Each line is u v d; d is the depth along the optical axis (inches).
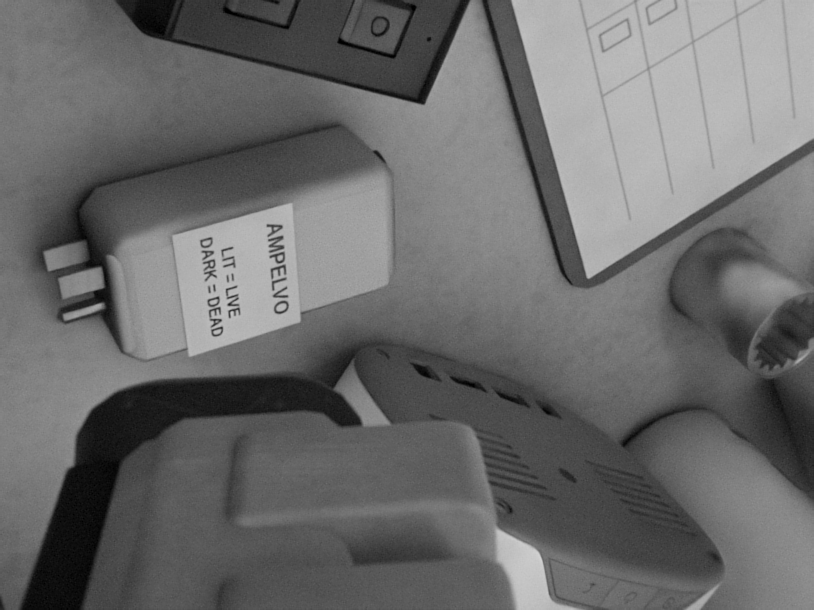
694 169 16.24
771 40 15.66
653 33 14.70
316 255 12.75
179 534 2.04
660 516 15.31
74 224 12.65
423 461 2.17
